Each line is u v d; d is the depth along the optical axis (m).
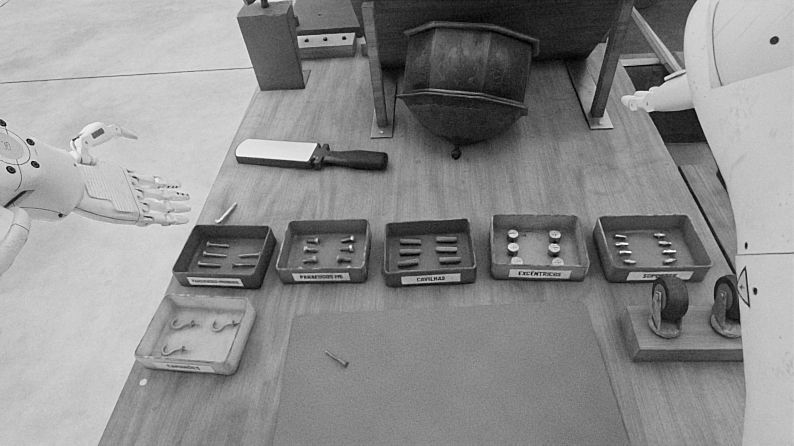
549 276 0.640
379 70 0.827
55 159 0.474
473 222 0.734
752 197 0.232
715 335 0.545
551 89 0.957
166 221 0.632
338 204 0.786
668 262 0.645
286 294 0.673
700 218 0.701
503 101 0.735
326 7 1.249
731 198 0.250
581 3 0.792
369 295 0.659
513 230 0.695
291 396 0.568
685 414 0.518
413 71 0.775
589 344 0.580
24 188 0.437
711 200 1.047
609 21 0.858
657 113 1.341
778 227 0.220
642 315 0.570
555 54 1.003
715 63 0.247
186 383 0.594
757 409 0.230
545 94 0.947
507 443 0.512
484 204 0.758
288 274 0.665
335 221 0.715
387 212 0.764
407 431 0.529
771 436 0.220
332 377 0.580
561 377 0.555
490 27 0.692
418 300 0.647
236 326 0.640
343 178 0.829
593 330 0.592
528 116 0.903
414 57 0.774
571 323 0.601
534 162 0.814
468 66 0.714
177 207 0.663
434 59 0.727
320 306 0.654
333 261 0.702
